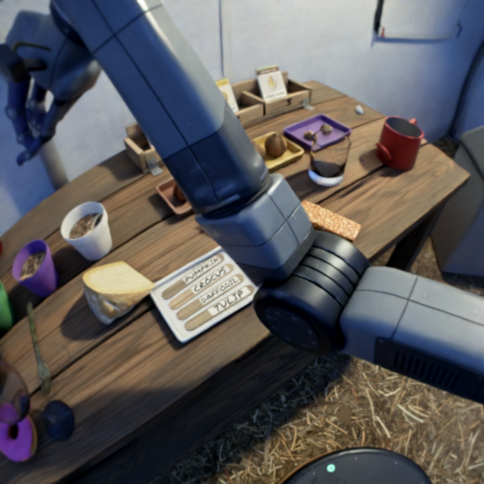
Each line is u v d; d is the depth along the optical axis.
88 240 0.513
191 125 0.234
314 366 1.323
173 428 0.972
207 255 0.562
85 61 0.244
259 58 0.825
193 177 0.267
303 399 1.257
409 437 1.162
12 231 0.630
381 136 0.680
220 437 1.183
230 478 1.103
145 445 0.940
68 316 0.517
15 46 0.184
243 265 0.334
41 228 0.626
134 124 0.662
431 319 0.268
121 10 0.154
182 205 0.634
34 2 0.382
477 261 1.426
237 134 0.262
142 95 0.215
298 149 0.706
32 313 0.516
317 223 0.597
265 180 0.288
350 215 0.627
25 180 0.634
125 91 0.211
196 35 0.632
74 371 0.469
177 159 0.257
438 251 1.564
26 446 0.365
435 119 1.900
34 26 0.213
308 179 0.677
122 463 0.904
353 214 0.629
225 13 0.603
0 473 0.359
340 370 1.313
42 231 0.621
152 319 0.517
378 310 0.290
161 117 0.230
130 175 0.695
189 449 0.941
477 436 1.127
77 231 0.542
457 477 1.042
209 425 0.980
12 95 0.250
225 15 0.609
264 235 0.287
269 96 0.814
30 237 0.615
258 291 0.339
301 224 0.316
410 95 1.481
